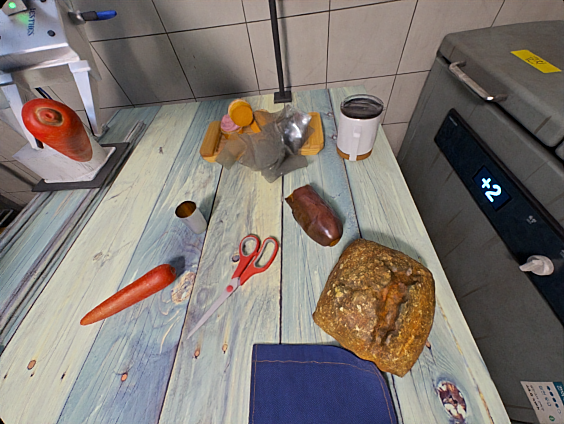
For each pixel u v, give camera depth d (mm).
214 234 459
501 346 559
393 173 507
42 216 541
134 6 643
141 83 807
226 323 356
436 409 275
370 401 282
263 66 770
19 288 411
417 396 283
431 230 812
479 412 270
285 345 328
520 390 520
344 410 279
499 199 514
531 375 491
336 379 298
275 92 763
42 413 314
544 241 429
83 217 518
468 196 622
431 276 318
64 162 529
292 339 334
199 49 726
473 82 530
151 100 856
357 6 650
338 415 277
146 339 355
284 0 636
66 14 243
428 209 821
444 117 695
